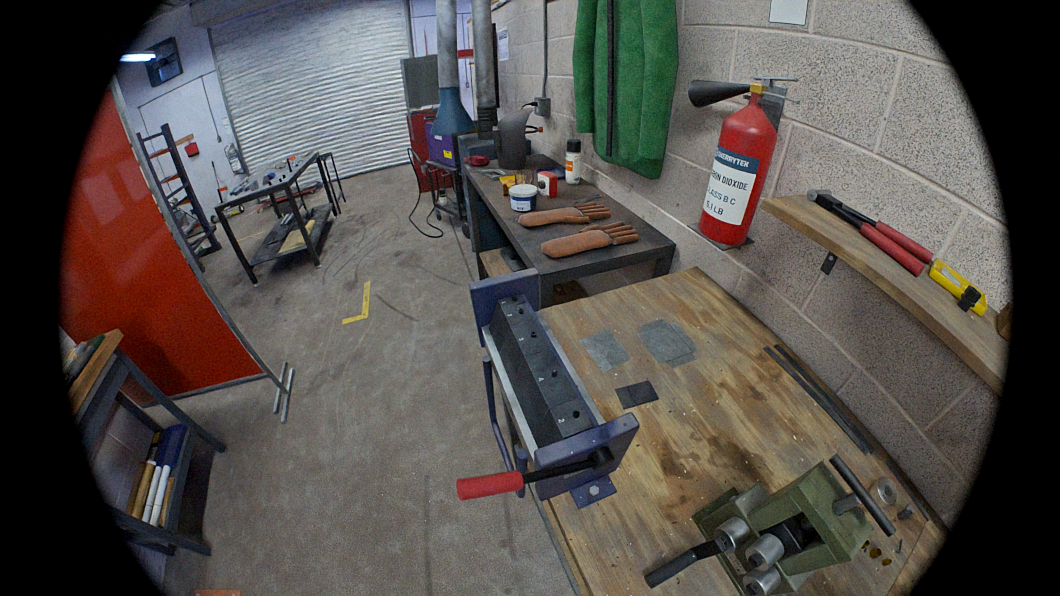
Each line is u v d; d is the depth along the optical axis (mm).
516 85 1994
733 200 634
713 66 655
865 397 481
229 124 3338
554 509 442
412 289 2302
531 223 1079
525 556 1011
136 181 625
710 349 685
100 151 479
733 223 665
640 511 430
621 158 1039
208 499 974
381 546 1001
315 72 3524
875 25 263
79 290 627
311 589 803
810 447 467
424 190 3829
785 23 424
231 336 1183
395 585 885
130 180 607
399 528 1071
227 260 2829
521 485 301
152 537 567
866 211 426
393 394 1598
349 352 1820
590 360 676
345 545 979
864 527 172
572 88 1352
